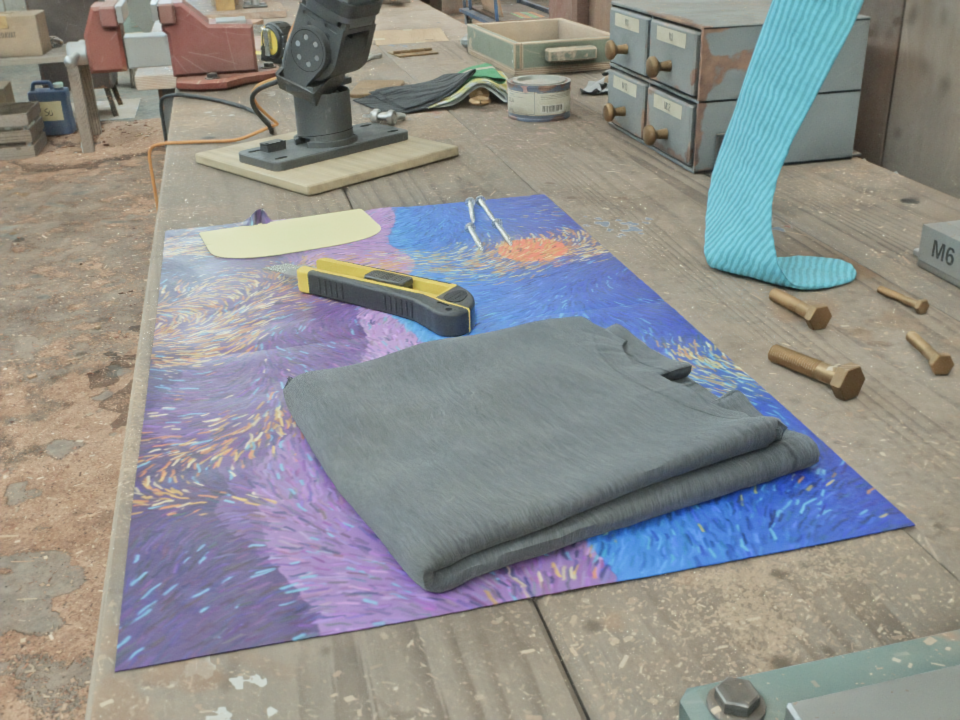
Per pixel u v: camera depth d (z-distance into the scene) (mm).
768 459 500
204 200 988
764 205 737
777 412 572
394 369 582
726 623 414
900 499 493
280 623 418
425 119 1302
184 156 1152
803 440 513
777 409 575
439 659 398
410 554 427
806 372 605
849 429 556
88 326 2900
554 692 381
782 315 702
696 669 391
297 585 441
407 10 2930
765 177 739
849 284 751
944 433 550
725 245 762
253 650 405
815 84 704
